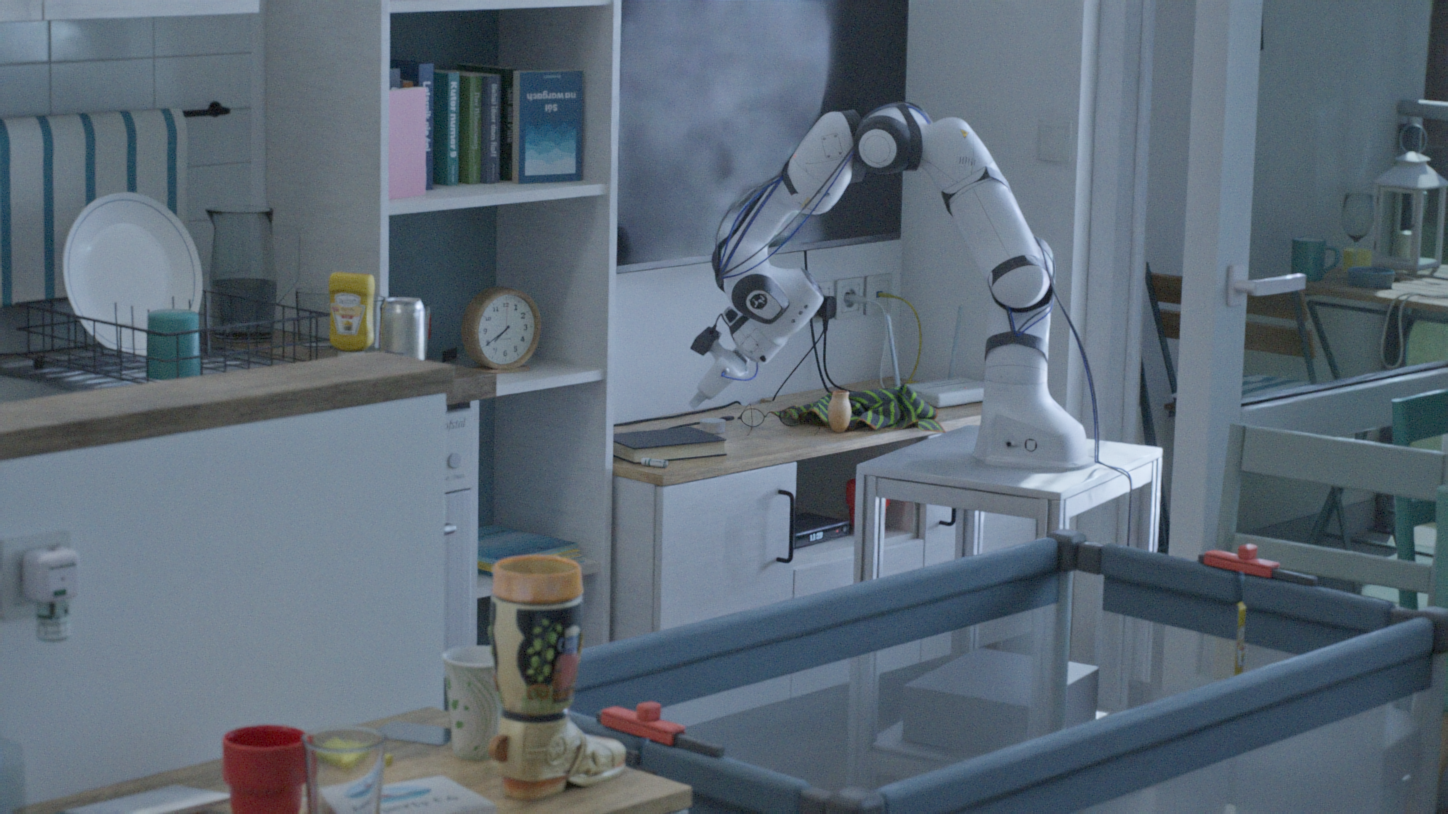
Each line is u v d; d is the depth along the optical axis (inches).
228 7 189.85
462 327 216.53
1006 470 217.11
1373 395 212.58
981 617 174.82
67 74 197.28
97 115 197.00
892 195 251.02
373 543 138.09
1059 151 247.26
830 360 255.49
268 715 135.10
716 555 225.12
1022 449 218.88
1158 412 290.59
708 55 233.21
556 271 222.27
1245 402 203.64
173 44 202.91
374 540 138.10
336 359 140.92
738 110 236.45
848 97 245.40
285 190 208.96
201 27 204.34
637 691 155.17
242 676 133.73
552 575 126.50
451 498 195.24
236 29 206.44
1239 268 198.78
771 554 229.49
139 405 129.00
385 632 139.37
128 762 129.93
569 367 220.48
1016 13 249.05
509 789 128.71
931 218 257.51
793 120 241.12
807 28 240.76
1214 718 148.12
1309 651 169.18
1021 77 249.47
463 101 214.47
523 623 126.60
